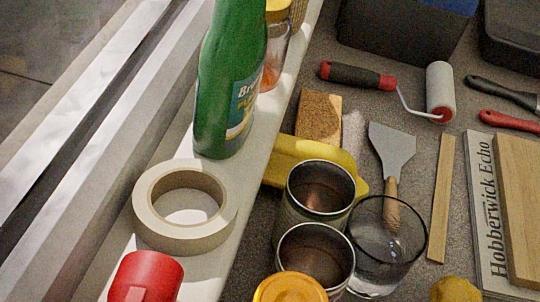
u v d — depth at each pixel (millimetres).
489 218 762
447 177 807
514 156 841
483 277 689
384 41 963
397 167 792
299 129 763
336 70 885
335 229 558
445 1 898
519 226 741
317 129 772
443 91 885
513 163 829
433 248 709
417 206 759
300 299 438
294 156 666
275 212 691
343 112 856
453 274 695
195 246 455
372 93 908
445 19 918
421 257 701
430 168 819
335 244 568
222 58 462
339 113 808
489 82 992
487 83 988
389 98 910
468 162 838
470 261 716
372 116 867
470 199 790
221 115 499
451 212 768
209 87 480
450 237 736
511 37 1139
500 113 936
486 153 857
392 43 964
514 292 685
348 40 971
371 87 900
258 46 482
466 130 887
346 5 927
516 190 789
